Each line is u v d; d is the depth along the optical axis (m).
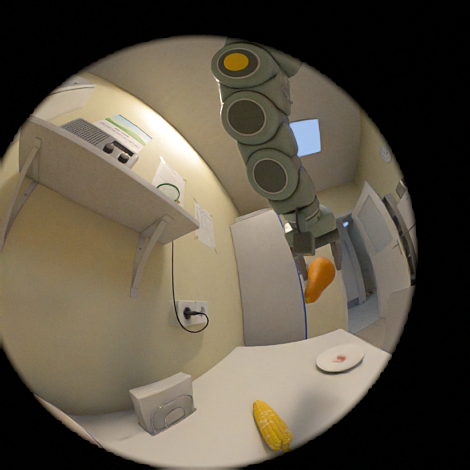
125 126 0.342
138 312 0.275
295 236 0.109
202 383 0.277
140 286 0.307
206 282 0.589
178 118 0.828
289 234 0.163
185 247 0.529
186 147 0.997
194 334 0.412
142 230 0.334
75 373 0.075
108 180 0.169
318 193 1.578
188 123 0.901
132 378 0.172
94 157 0.117
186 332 0.385
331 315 0.993
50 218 0.129
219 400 0.175
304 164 1.181
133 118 0.400
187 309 0.391
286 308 0.694
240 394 0.187
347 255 1.872
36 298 0.077
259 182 0.135
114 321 0.214
